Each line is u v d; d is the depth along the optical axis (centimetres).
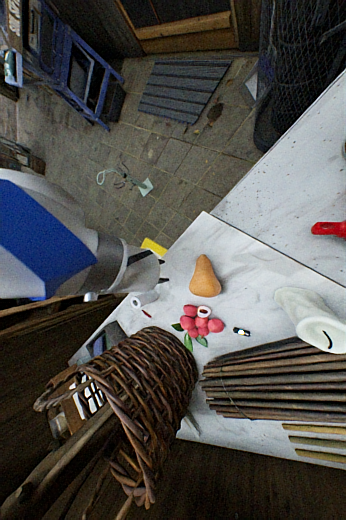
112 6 106.8
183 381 28.7
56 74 131.0
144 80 138.5
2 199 6.6
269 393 17.6
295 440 23.7
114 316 56.9
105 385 22.7
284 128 76.8
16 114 431.5
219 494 27.0
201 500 27.8
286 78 55.9
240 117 96.7
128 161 168.9
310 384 15.3
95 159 210.4
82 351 89.1
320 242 19.4
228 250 26.3
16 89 391.1
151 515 30.7
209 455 34.2
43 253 6.6
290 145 19.7
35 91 302.6
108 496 41.1
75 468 22.1
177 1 86.4
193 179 123.4
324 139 17.8
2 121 571.4
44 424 88.1
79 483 17.2
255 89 89.5
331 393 14.1
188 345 31.2
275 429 26.1
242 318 26.7
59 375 64.5
